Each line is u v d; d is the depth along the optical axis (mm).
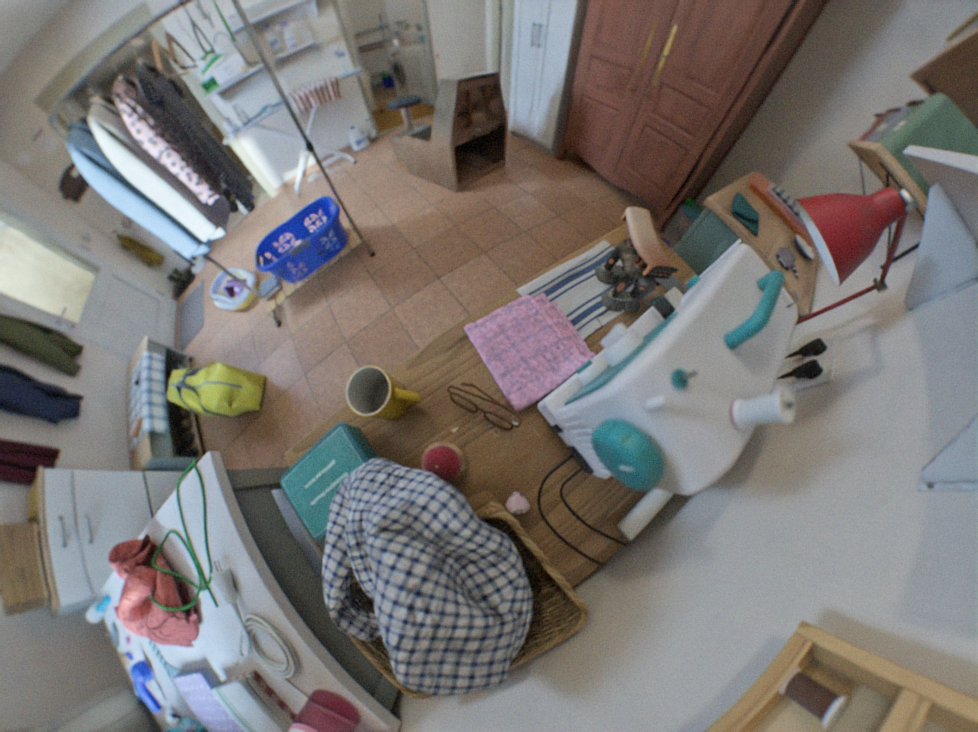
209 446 1071
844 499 107
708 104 629
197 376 916
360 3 1278
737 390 154
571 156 1841
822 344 270
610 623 240
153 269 1160
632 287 512
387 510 234
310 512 323
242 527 256
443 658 148
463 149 1847
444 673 139
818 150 460
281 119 1224
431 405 438
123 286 786
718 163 1055
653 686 113
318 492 334
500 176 1701
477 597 220
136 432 596
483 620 175
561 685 174
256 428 1126
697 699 74
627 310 488
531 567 349
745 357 162
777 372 160
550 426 428
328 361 1248
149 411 696
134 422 640
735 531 224
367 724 144
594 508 385
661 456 165
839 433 162
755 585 137
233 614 188
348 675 195
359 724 142
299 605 259
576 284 511
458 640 159
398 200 1623
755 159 844
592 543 366
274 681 151
